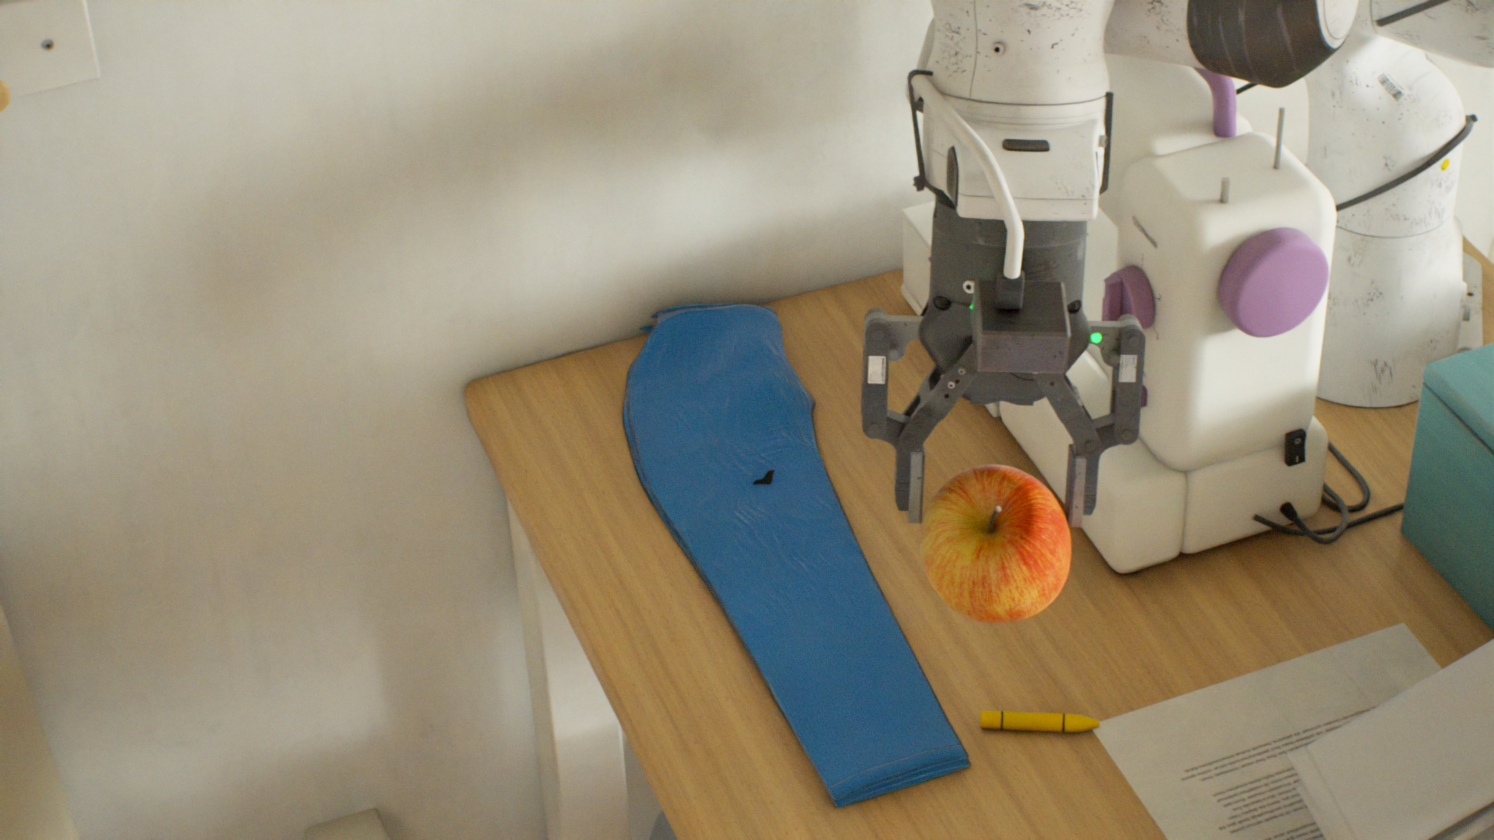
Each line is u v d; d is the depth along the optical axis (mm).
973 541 1310
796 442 1945
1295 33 1246
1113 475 1791
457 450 2074
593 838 2256
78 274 1856
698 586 1842
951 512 1319
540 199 1968
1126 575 1837
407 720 2217
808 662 1764
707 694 1760
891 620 1798
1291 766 1690
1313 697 1737
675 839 2064
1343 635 1782
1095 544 1840
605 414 1993
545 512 1908
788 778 1698
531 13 1875
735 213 2043
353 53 1839
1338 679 1750
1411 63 1875
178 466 1983
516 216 1969
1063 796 1678
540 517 1904
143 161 1825
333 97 1853
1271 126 2197
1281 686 1747
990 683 1759
